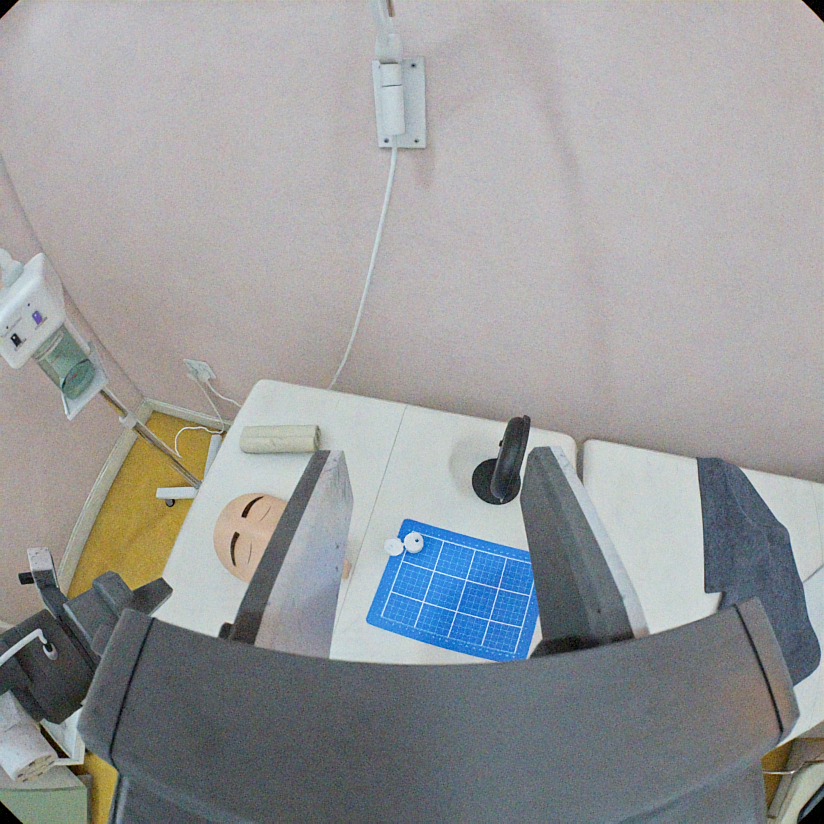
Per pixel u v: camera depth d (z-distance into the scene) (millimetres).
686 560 472
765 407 578
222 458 632
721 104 214
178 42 272
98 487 1201
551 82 299
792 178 225
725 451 744
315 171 487
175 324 917
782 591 381
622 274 498
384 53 279
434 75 330
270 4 241
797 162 200
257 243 630
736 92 185
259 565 59
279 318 800
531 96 324
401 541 536
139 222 616
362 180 489
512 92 327
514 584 487
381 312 715
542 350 684
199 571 505
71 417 498
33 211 581
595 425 821
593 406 770
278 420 677
